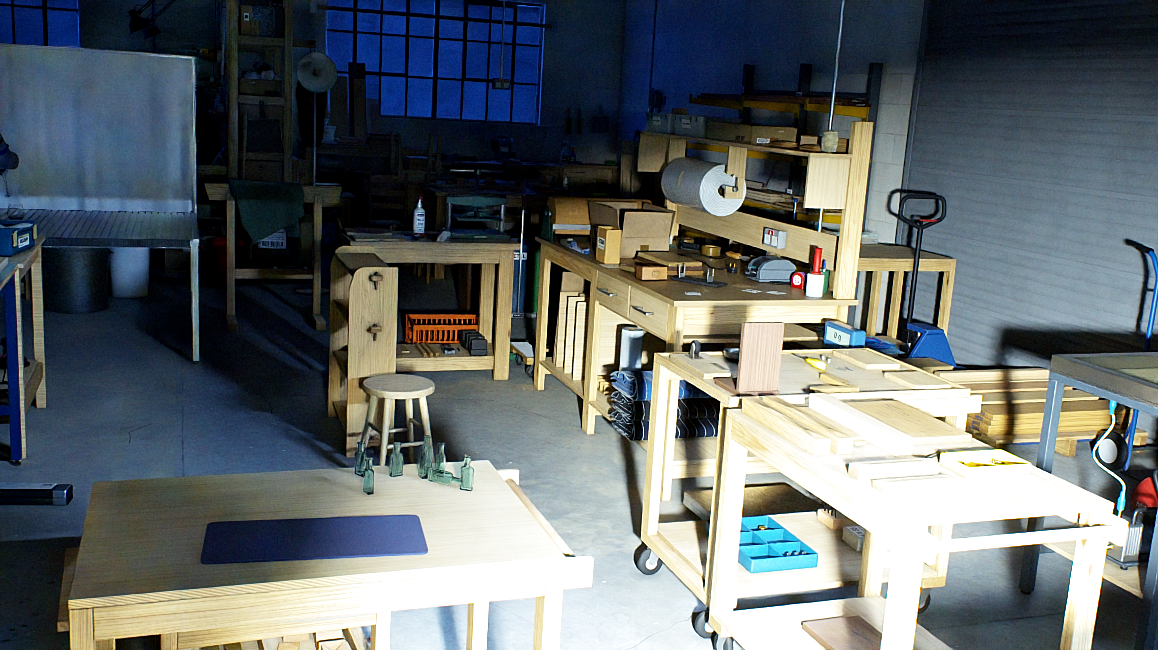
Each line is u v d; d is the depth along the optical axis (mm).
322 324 7827
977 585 4217
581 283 6382
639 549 4358
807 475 2935
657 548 3998
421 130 13158
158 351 6974
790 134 5360
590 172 13552
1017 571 4371
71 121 7422
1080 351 6704
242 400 6033
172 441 5299
